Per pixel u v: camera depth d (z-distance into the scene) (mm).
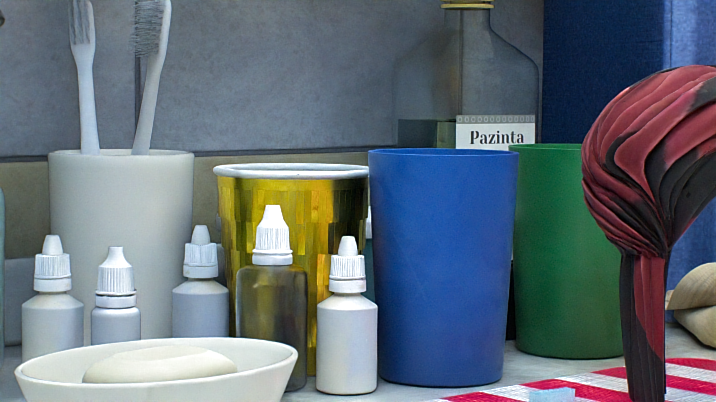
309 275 730
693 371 744
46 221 838
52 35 834
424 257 706
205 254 743
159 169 755
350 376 693
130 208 751
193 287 741
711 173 636
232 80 913
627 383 668
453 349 711
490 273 713
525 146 833
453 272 706
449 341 710
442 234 703
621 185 638
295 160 947
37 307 686
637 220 639
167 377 607
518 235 802
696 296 859
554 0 1030
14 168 824
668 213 632
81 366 653
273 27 930
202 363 624
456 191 701
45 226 838
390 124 996
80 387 576
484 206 706
